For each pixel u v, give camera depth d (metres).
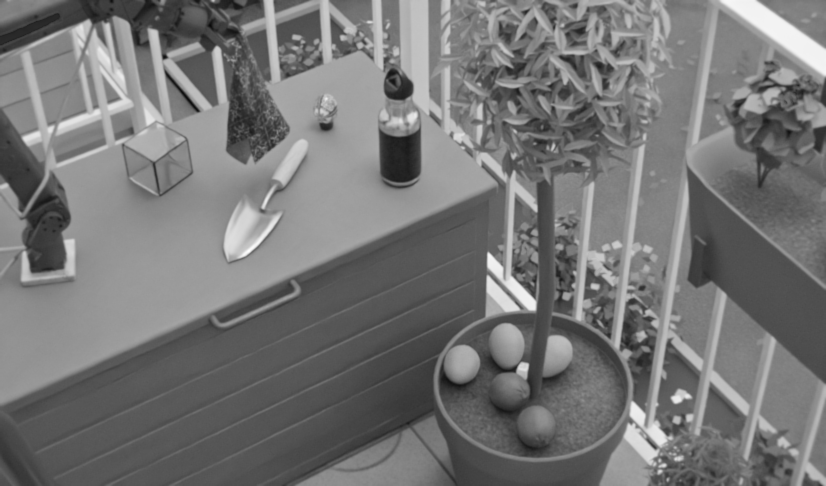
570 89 1.895
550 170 1.968
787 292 1.761
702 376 2.371
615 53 1.939
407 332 2.563
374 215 2.382
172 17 2.051
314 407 2.545
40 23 1.987
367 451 2.705
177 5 2.034
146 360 2.243
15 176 2.144
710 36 2.014
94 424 2.266
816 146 1.873
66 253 2.295
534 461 2.308
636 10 2.011
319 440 2.616
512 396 2.379
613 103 1.831
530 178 2.003
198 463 2.461
